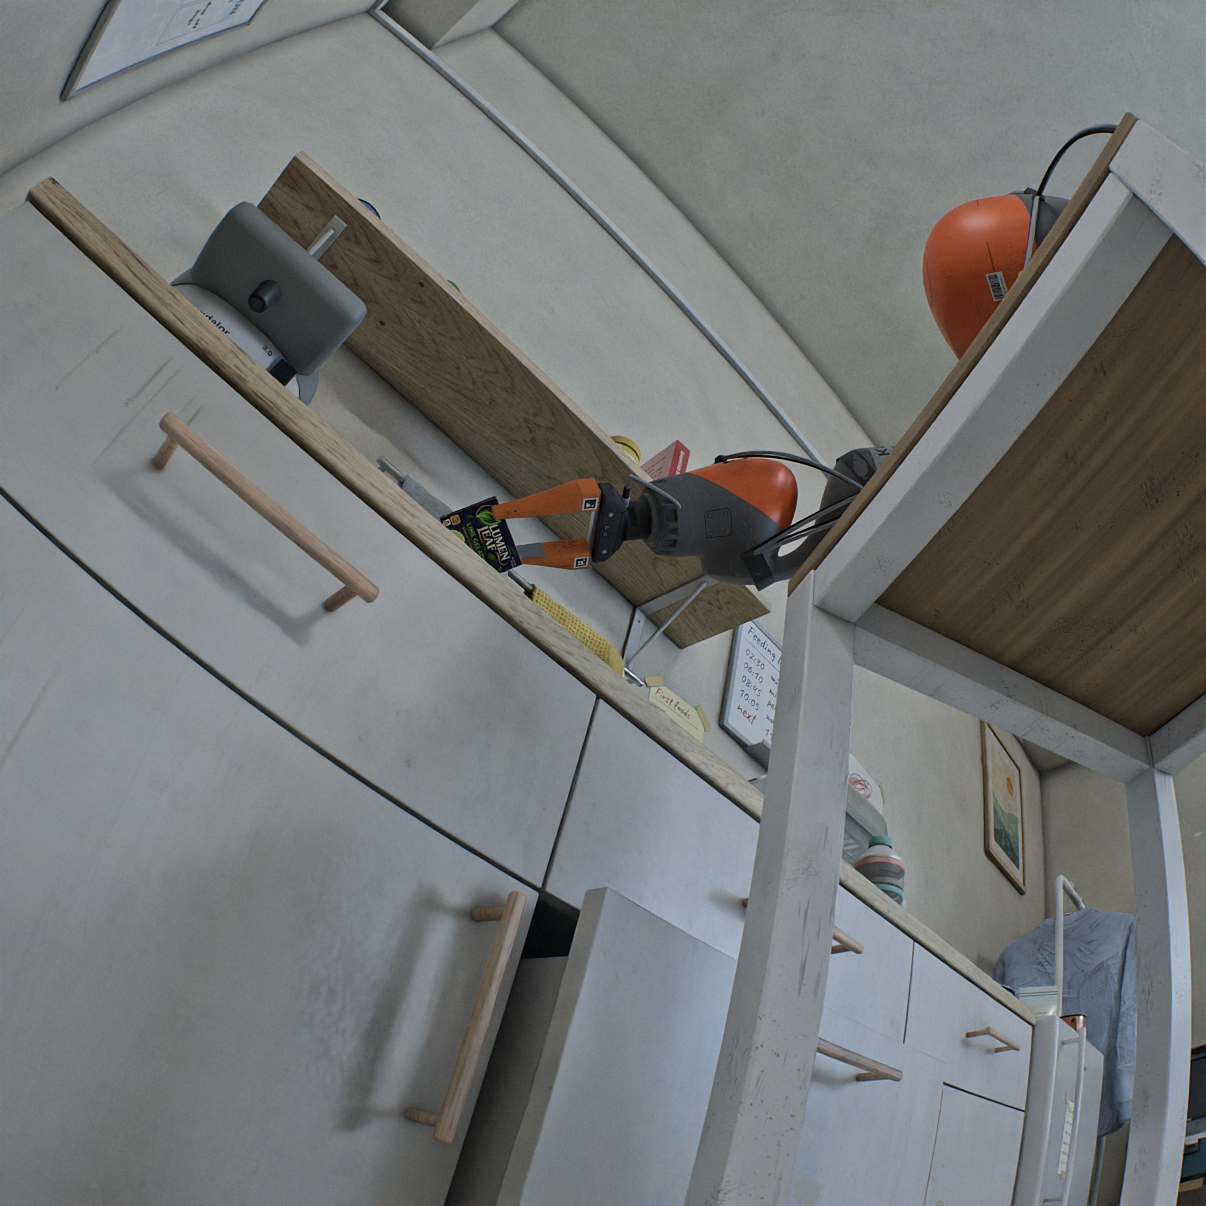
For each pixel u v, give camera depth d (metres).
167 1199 0.247
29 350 0.359
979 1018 0.882
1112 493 0.399
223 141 1.135
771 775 0.429
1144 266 0.275
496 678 0.529
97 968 0.284
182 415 0.425
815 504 2.219
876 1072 0.514
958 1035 0.823
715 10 1.874
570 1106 0.370
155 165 1.015
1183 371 0.330
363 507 0.502
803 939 0.345
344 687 0.445
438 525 0.536
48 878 0.285
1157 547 0.413
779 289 2.511
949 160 2.019
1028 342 0.324
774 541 0.996
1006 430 0.361
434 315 1.118
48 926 0.275
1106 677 0.501
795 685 0.451
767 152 2.178
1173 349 0.325
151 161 1.011
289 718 0.413
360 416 1.162
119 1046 0.274
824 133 2.082
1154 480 0.383
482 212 1.596
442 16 1.644
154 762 0.348
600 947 0.431
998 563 0.459
